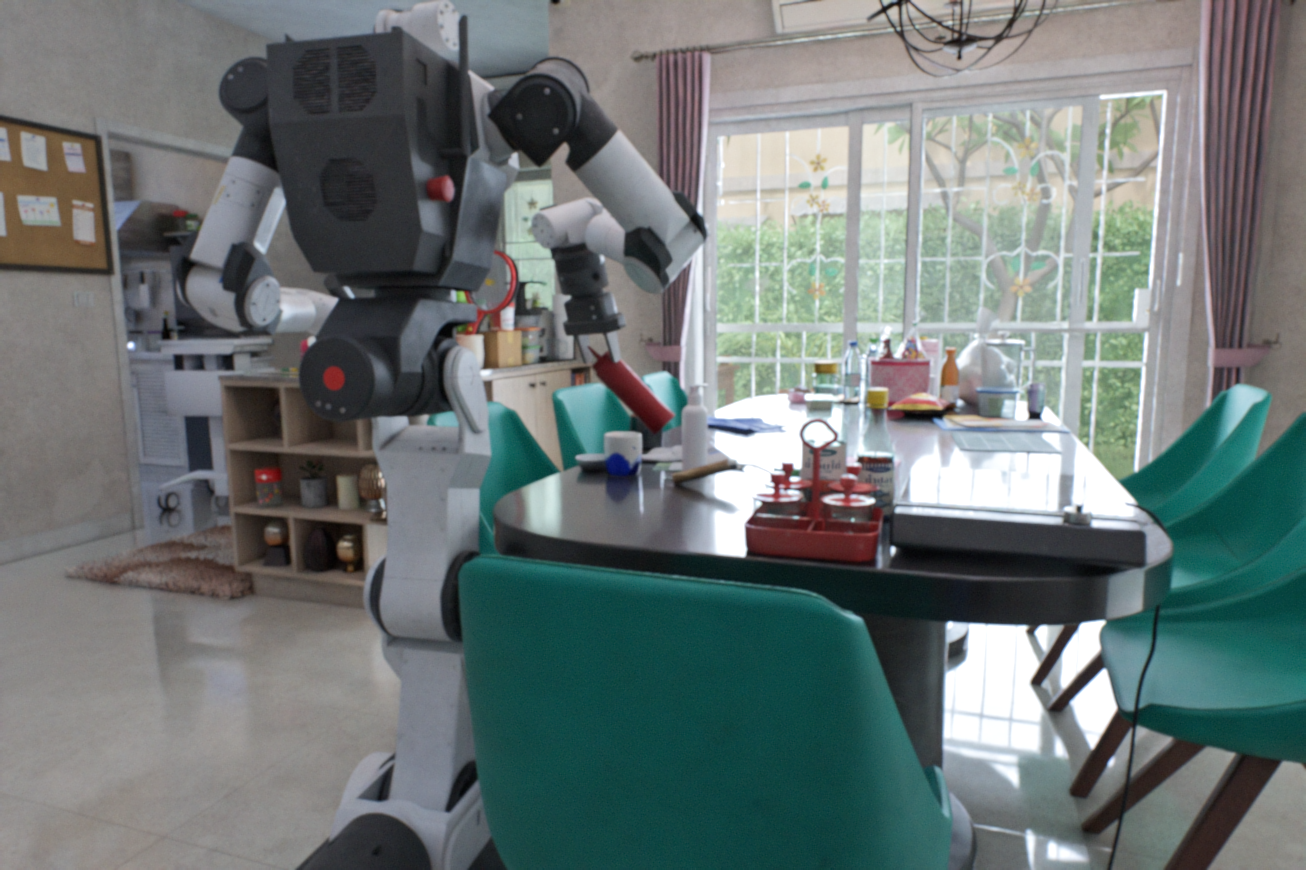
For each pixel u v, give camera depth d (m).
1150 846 1.711
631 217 1.232
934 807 0.802
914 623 1.496
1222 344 3.264
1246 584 1.709
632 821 0.739
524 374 3.677
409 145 1.061
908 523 1.109
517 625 0.731
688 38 3.961
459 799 1.312
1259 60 3.062
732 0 3.870
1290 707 1.202
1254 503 2.066
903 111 3.755
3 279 3.715
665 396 3.154
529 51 5.340
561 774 0.756
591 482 1.635
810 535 1.101
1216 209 3.216
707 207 4.145
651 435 1.973
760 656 0.651
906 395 2.863
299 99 1.082
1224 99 3.104
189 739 2.174
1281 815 1.814
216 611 3.129
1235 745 1.244
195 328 5.527
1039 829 1.770
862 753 0.671
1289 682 1.419
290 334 5.323
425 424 3.137
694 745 0.692
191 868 1.662
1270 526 2.033
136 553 3.783
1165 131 3.384
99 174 4.087
